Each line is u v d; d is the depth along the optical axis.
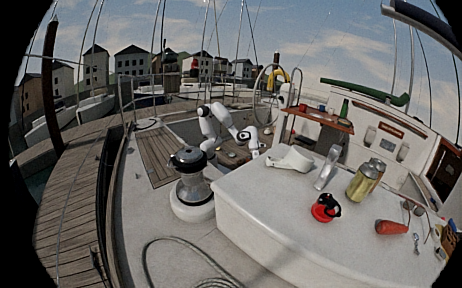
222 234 0.412
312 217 0.245
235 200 0.286
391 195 0.266
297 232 0.213
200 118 1.125
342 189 0.327
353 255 0.139
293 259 0.205
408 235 0.103
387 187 0.624
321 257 0.156
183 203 0.446
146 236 0.323
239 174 0.373
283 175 0.385
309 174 0.395
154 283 0.180
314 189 0.331
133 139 0.962
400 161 0.932
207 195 0.474
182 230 0.395
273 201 0.291
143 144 0.912
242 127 2.528
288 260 0.217
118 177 0.536
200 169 0.422
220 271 0.274
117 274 0.130
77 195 0.711
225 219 0.352
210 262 0.298
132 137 0.993
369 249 0.135
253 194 0.308
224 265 0.302
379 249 0.123
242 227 0.299
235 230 0.333
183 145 0.983
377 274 0.073
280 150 0.531
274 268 0.267
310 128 2.550
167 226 0.392
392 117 0.925
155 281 0.188
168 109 4.953
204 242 0.370
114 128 2.917
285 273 0.240
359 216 0.226
